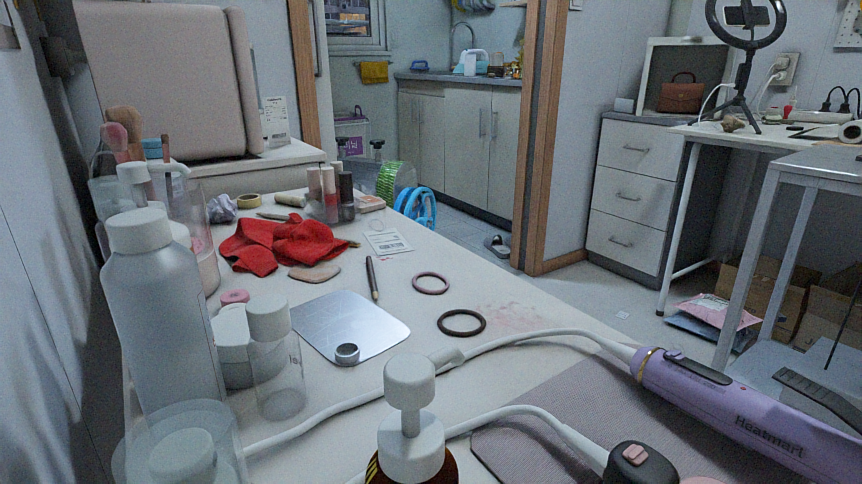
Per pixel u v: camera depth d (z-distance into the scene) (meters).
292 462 0.289
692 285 2.028
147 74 0.720
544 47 1.764
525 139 1.955
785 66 1.705
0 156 0.391
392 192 2.214
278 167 0.881
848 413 0.240
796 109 1.703
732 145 1.432
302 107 1.262
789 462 0.257
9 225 0.367
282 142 0.985
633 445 0.253
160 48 0.719
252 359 0.345
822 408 1.076
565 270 2.177
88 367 0.520
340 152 2.399
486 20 3.051
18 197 0.413
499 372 0.370
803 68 1.704
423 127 3.083
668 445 0.296
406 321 0.441
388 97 3.260
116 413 0.617
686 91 1.816
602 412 0.324
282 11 1.167
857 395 1.024
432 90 2.934
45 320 0.398
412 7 3.147
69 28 0.951
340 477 0.279
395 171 2.219
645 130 1.834
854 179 0.889
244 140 0.836
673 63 1.966
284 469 0.285
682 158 1.747
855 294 0.902
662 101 1.871
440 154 2.982
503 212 2.576
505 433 0.307
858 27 1.542
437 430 0.191
